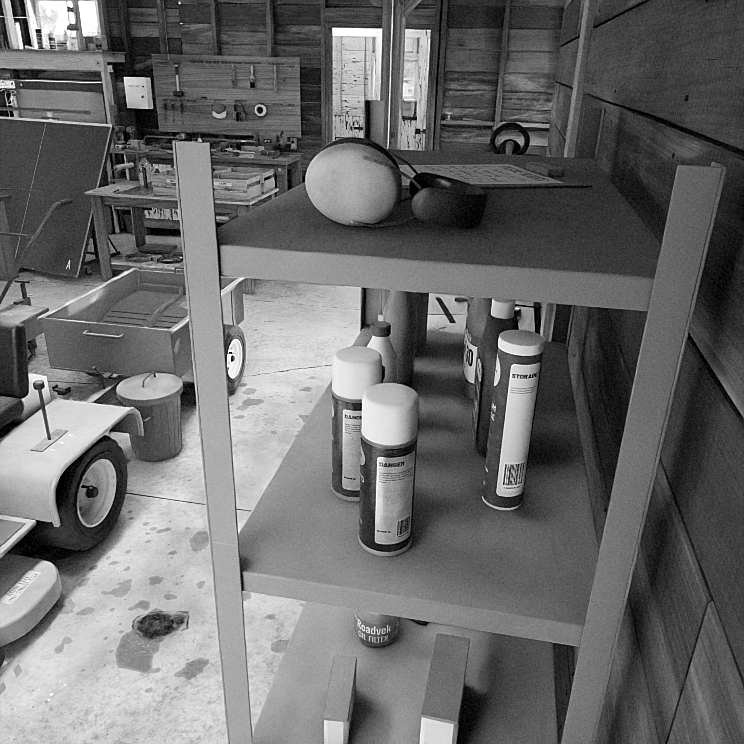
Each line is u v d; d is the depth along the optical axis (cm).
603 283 56.6
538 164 107.2
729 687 48.5
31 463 240.1
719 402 56.5
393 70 465.6
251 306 549.5
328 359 454.8
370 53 1099.8
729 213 59.2
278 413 383.2
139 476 322.2
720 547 53.0
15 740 196.8
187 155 58.9
